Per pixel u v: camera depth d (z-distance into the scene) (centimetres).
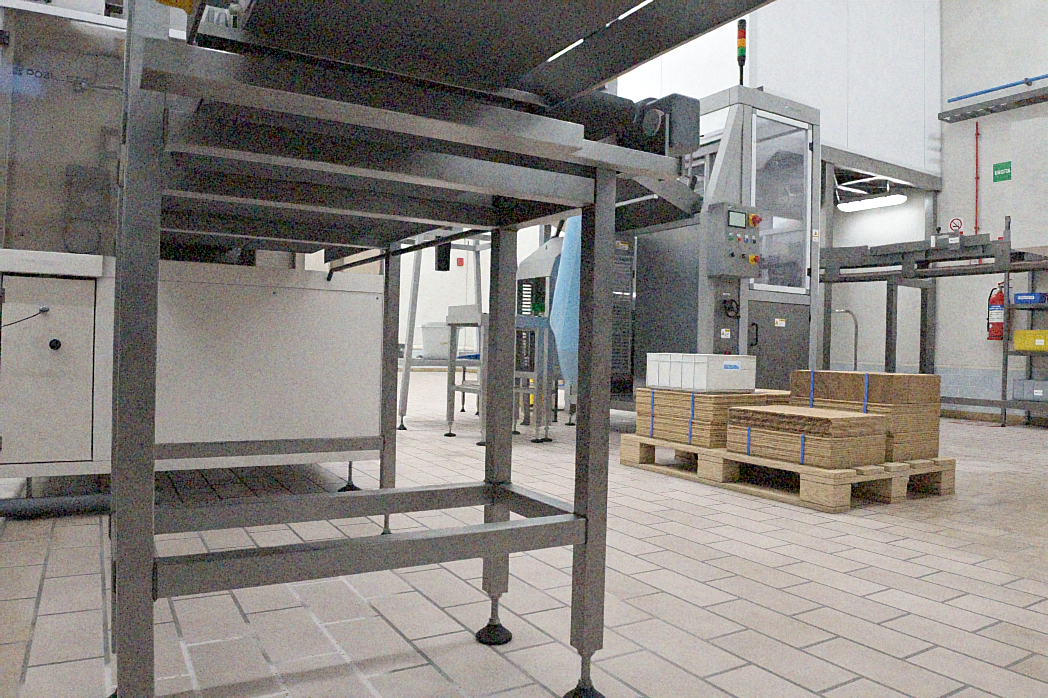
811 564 191.4
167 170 107.0
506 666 126.2
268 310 246.8
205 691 112.6
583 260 112.9
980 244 427.1
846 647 136.4
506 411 137.2
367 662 126.0
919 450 288.3
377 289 266.0
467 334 1525.2
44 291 212.5
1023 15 610.3
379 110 76.0
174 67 65.7
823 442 261.8
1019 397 576.0
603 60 78.3
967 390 650.7
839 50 596.2
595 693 112.5
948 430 548.3
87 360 218.8
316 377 255.5
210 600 153.0
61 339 215.1
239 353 242.2
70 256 213.6
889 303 467.4
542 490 285.1
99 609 144.6
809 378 312.6
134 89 78.5
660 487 297.0
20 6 206.1
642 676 123.4
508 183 102.8
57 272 211.9
